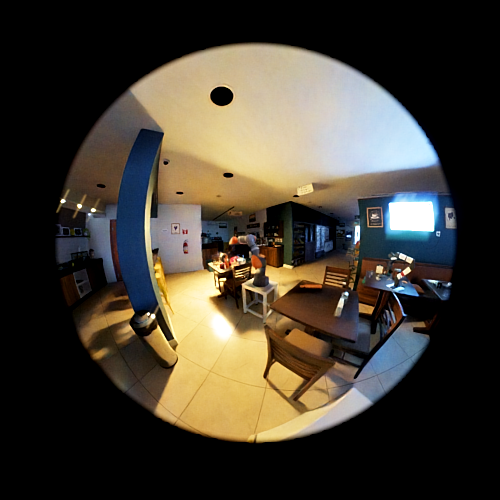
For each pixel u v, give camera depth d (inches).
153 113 12.63
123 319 30.74
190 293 87.04
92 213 41.02
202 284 108.90
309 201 148.05
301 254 177.18
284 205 164.29
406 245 34.26
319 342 24.31
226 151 49.33
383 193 67.93
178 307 63.54
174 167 53.39
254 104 20.82
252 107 22.22
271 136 38.78
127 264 22.95
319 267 156.13
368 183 62.34
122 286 65.56
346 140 29.90
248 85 12.66
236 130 34.34
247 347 38.55
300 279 119.55
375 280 37.48
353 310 24.09
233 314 64.72
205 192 109.30
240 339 43.63
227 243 344.12
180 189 89.89
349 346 18.29
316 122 25.66
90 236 41.38
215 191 110.17
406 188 38.92
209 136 35.57
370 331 19.61
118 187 44.91
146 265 28.84
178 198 112.97
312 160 54.86
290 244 160.76
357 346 16.82
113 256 69.14
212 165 61.71
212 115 23.85
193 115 21.39
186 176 69.08
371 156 32.15
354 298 30.01
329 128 26.71
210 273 145.39
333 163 52.59
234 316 62.68
